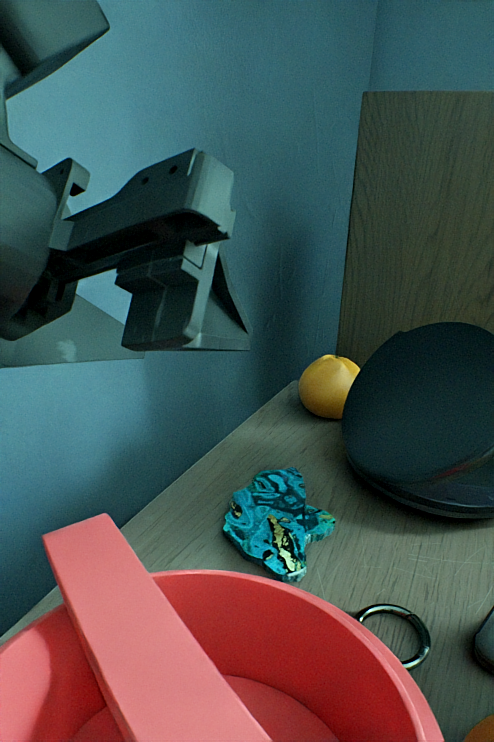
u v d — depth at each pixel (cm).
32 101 22.6
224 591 14.3
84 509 37.6
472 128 36.2
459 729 15.5
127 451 41.7
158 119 32.4
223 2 34.9
